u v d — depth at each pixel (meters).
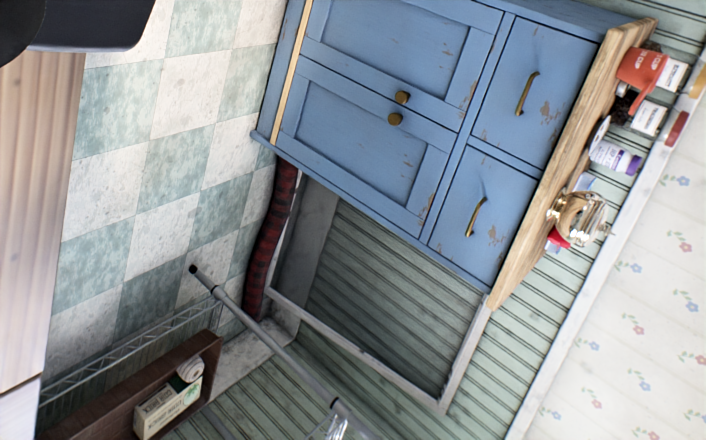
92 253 1.451
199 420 1.866
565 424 1.609
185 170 1.593
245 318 1.644
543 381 1.616
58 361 1.518
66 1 0.116
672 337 1.416
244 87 1.641
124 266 1.563
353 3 1.463
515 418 1.683
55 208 0.299
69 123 0.284
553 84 1.152
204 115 1.560
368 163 1.479
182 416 1.684
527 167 1.203
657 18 1.368
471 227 1.260
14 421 0.340
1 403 0.326
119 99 1.317
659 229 1.413
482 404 1.765
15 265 0.294
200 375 1.669
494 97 1.234
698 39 1.319
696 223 1.361
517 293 1.657
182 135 1.526
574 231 1.199
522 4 1.208
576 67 1.120
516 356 1.677
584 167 1.414
